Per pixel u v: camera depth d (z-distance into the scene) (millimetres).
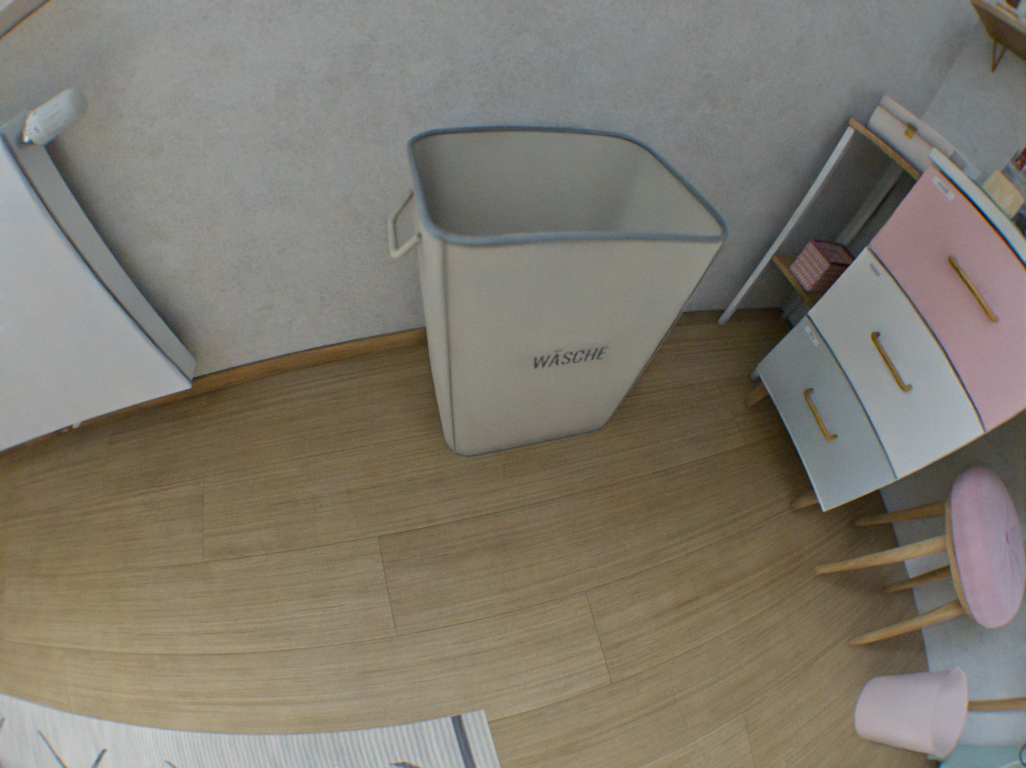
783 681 602
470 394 565
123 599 551
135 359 509
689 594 690
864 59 319
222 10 205
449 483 759
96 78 182
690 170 598
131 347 483
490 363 503
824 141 520
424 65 365
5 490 570
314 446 766
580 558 713
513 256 347
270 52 282
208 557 632
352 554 678
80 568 552
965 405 321
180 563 615
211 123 329
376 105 401
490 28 334
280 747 486
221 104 313
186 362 621
